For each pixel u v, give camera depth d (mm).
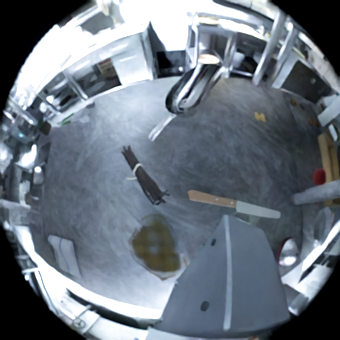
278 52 689
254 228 82
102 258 233
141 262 233
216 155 292
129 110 343
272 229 235
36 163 324
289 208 243
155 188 258
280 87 1071
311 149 284
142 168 266
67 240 235
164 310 76
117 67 1014
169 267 228
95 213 266
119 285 212
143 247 242
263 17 515
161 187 278
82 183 289
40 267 759
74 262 216
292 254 167
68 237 246
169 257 236
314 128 308
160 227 254
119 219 262
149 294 207
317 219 205
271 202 253
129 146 292
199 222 254
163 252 238
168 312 64
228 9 610
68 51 779
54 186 291
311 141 293
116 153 306
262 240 69
